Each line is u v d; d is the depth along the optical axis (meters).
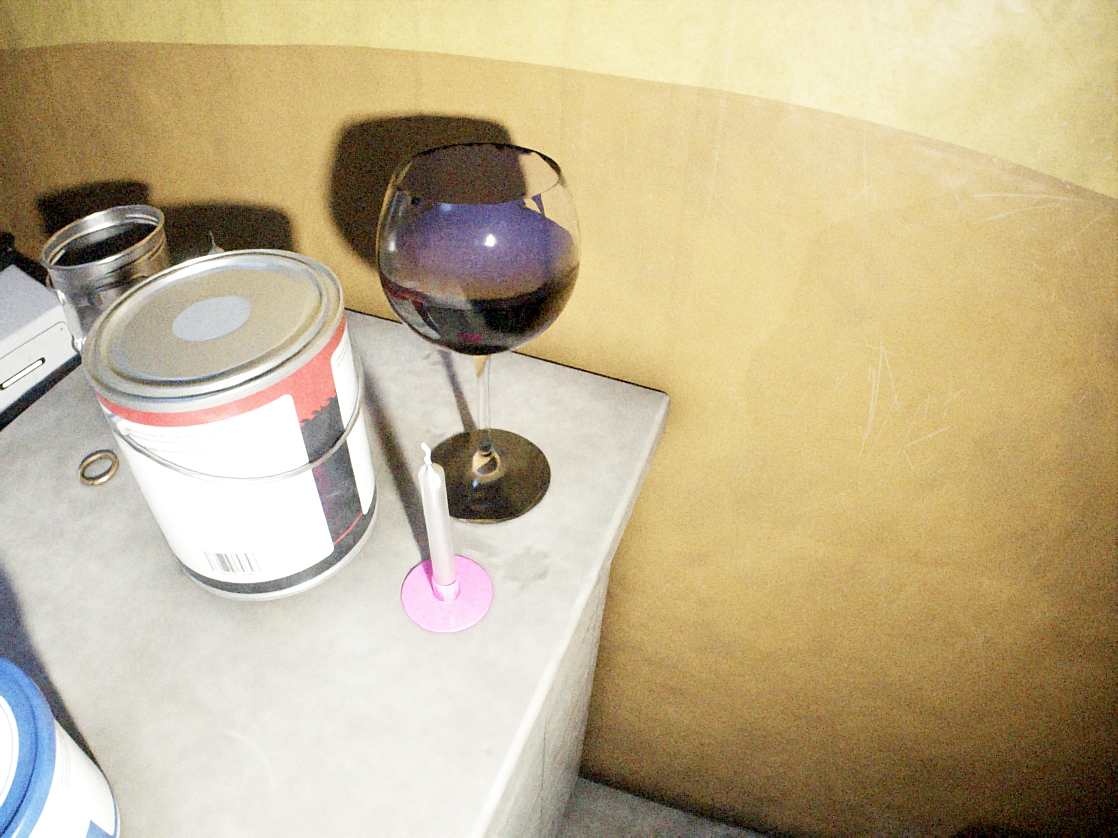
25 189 0.723
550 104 0.462
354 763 0.335
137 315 0.353
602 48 0.425
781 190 0.445
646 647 0.832
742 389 0.556
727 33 0.393
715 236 0.483
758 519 0.637
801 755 0.880
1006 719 0.695
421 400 0.551
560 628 0.406
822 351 0.509
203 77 0.538
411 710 0.361
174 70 0.542
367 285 0.626
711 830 1.092
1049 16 0.314
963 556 0.577
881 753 0.816
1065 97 0.338
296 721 0.349
